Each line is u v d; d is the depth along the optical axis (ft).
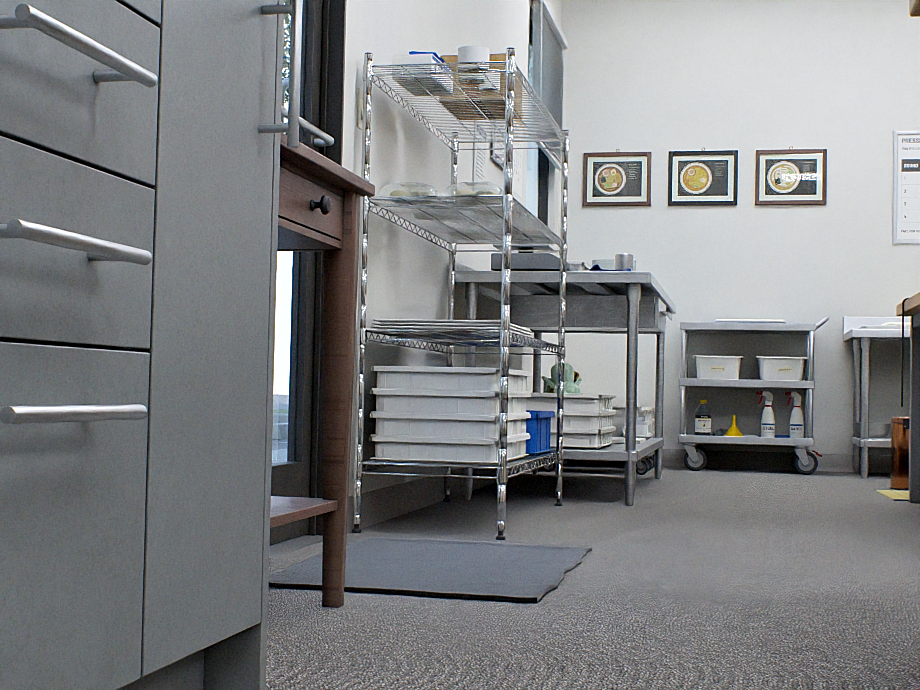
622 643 7.098
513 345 15.624
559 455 15.543
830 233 24.754
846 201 24.715
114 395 3.573
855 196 24.683
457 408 12.294
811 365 23.284
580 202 25.802
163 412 3.877
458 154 16.904
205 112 4.146
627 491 15.900
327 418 8.094
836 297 24.684
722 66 25.314
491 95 13.817
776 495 18.167
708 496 17.724
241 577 4.500
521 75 12.600
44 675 3.229
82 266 3.390
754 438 23.419
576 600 8.547
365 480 12.946
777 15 25.128
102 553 3.517
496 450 12.293
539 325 18.118
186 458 4.042
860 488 19.964
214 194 4.227
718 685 6.109
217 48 4.232
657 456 21.183
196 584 4.129
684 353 23.784
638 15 25.704
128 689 4.147
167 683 4.430
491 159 19.087
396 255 13.976
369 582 9.012
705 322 23.687
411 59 12.929
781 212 24.965
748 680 6.230
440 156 15.914
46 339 3.221
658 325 17.852
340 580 8.071
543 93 23.008
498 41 19.496
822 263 24.764
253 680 4.695
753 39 25.208
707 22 25.410
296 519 7.327
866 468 22.521
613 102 25.741
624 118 25.682
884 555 11.377
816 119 24.894
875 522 14.444
